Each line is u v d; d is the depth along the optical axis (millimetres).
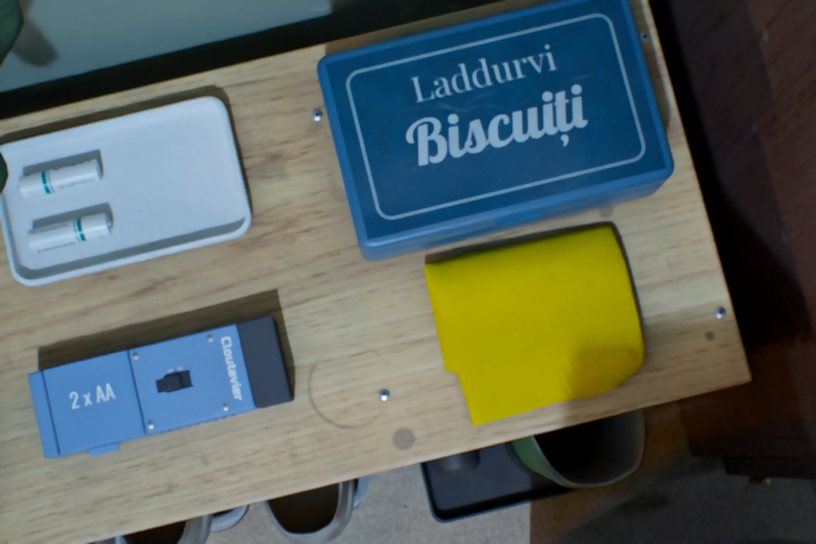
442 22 899
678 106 1097
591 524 1368
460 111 830
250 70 896
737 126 951
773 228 925
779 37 823
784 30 811
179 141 888
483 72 833
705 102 1016
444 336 870
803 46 786
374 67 834
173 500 861
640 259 878
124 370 846
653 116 828
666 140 827
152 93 895
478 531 1369
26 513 861
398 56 835
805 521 1366
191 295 878
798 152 838
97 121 893
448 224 821
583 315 858
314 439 865
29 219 882
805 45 783
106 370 846
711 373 868
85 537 859
